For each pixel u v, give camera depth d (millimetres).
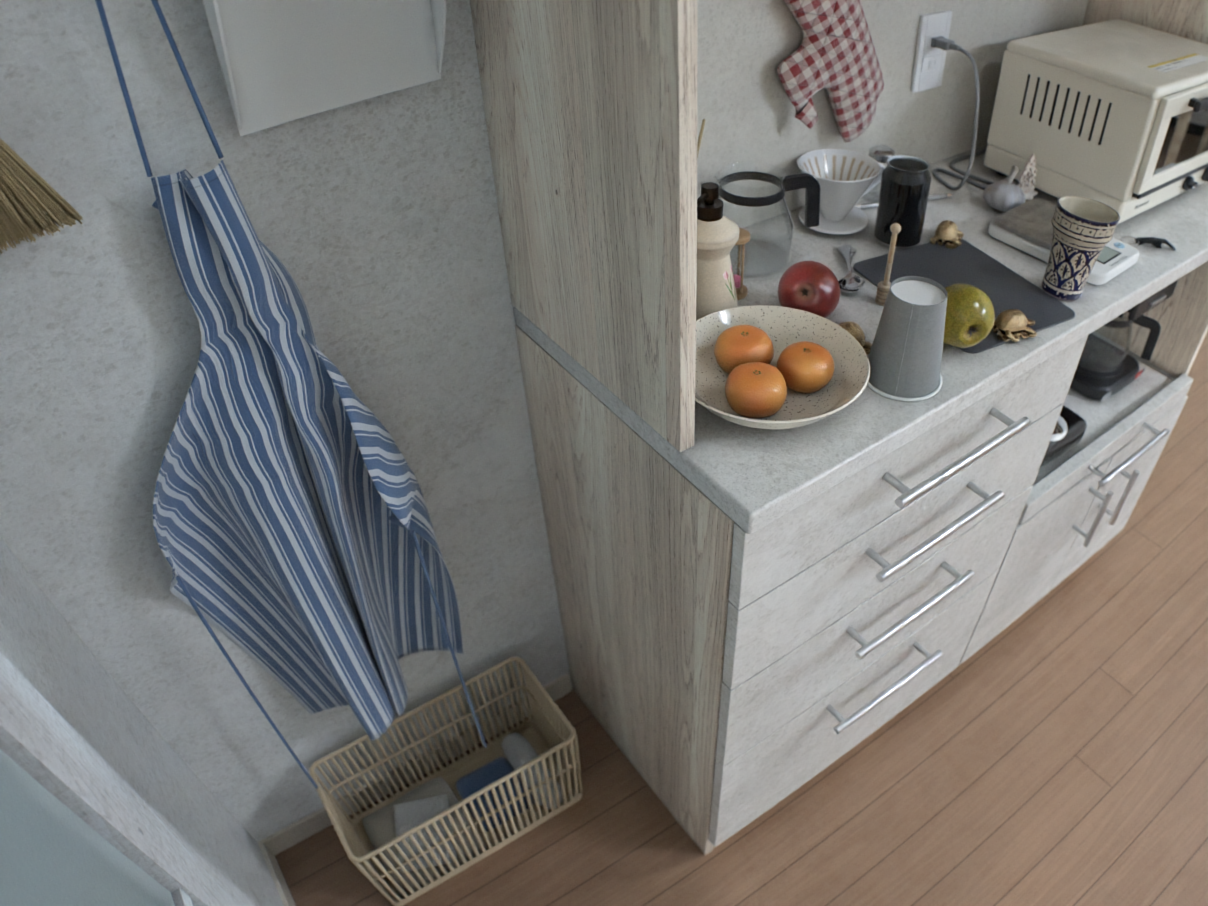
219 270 756
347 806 1409
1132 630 1692
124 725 957
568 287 900
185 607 1023
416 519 1062
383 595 1202
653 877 1379
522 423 1191
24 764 547
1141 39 1202
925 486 892
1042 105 1174
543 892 1365
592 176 757
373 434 926
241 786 1272
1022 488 1214
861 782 1489
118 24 638
